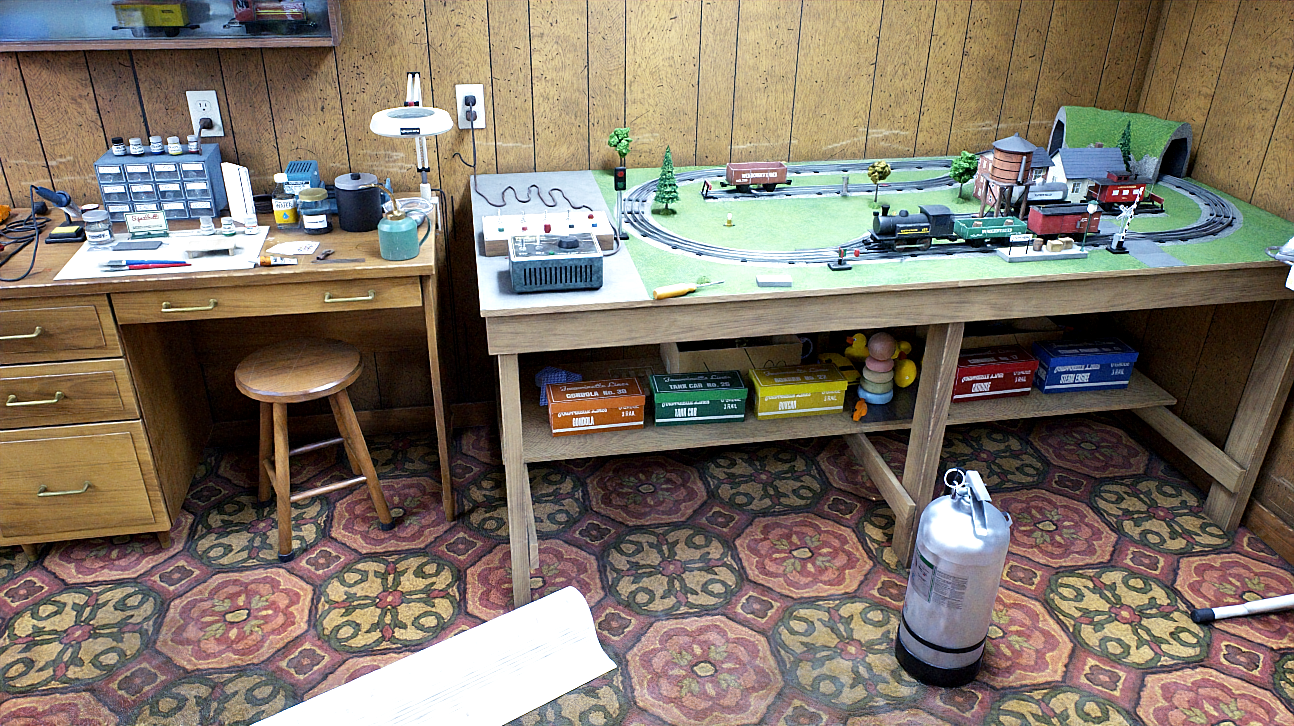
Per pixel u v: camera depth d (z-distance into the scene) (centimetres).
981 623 199.3
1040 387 278.2
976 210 240.2
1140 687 207.5
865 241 211.4
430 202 236.4
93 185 245.2
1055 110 284.9
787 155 276.0
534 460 244.7
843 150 278.4
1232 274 214.2
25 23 224.7
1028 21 270.6
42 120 236.0
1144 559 245.6
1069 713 200.9
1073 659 214.5
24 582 231.5
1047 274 204.0
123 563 238.2
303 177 235.8
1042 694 205.4
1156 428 276.2
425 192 249.8
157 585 231.3
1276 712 202.0
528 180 256.4
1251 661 214.8
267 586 231.6
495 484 270.3
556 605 211.8
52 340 207.9
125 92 236.5
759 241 218.6
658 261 206.9
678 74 259.4
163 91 238.0
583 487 269.7
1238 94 251.5
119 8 220.4
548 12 246.0
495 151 260.2
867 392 269.4
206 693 202.1
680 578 236.4
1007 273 204.0
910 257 211.0
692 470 278.0
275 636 217.0
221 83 239.6
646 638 218.2
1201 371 271.5
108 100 236.6
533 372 283.7
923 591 199.3
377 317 270.7
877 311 201.6
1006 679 209.0
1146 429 294.1
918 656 205.9
